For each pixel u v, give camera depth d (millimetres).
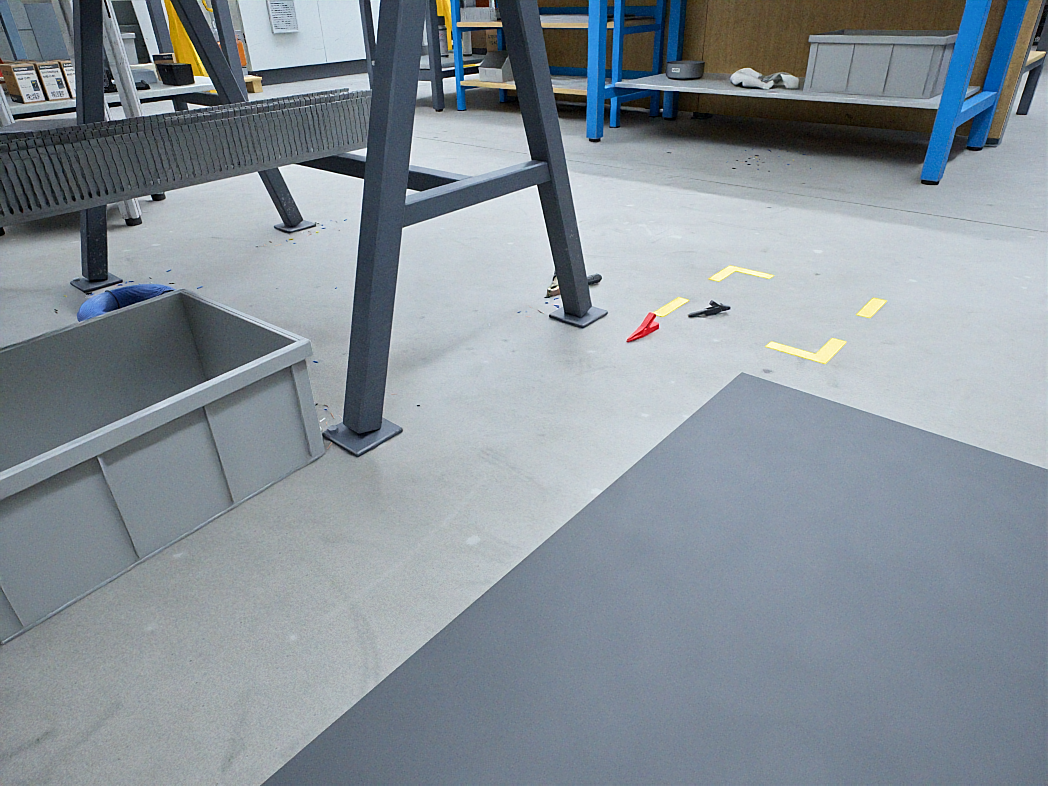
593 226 1741
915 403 977
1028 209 1761
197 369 1031
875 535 742
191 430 743
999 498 789
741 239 1620
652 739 549
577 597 679
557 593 684
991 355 1093
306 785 525
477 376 1082
